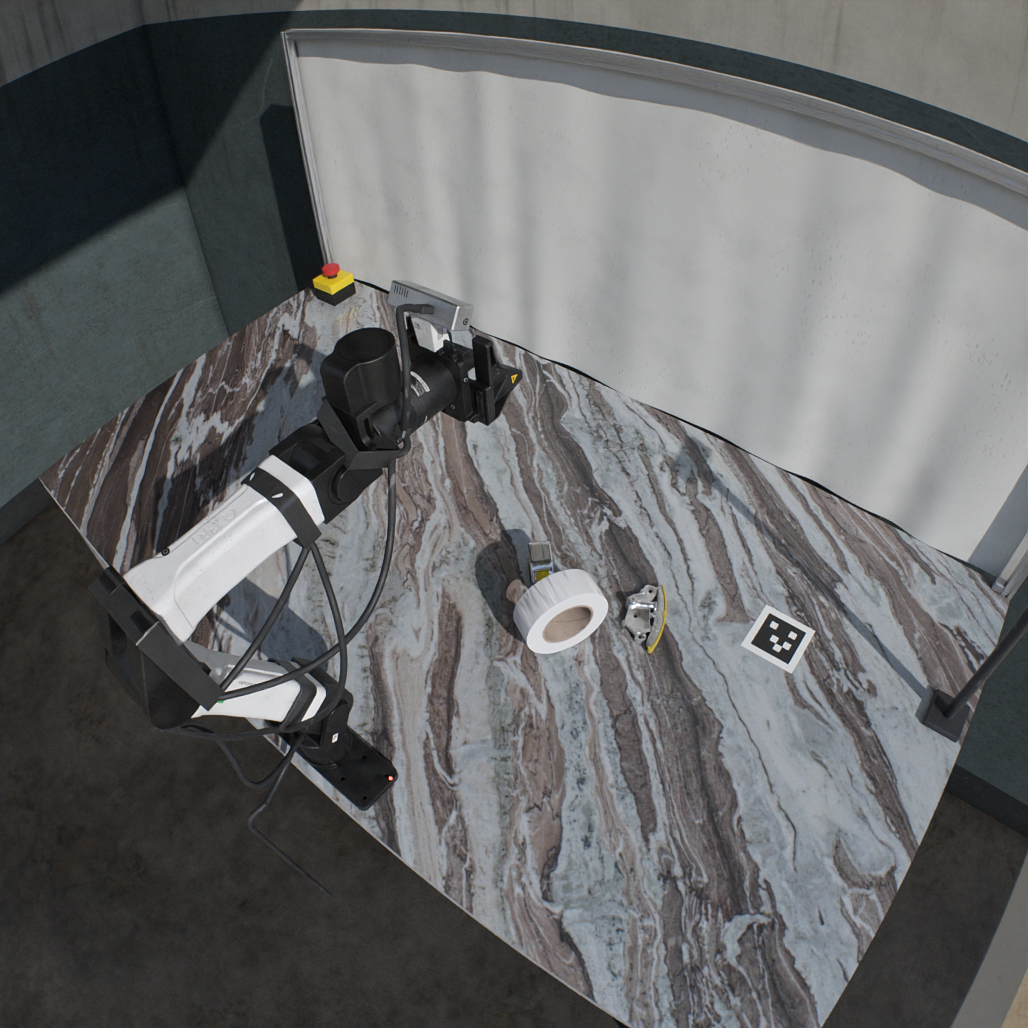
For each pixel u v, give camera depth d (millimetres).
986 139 740
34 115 1676
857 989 1261
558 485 1205
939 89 742
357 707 949
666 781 861
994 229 726
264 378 1445
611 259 1181
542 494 1194
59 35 1591
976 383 871
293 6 1382
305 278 2094
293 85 1336
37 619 2031
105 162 1967
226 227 2230
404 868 1542
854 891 737
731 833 808
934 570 1048
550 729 920
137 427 1369
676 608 1035
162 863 1526
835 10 763
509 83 1062
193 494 1231
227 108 1802
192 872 1516
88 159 1911
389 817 844
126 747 1742
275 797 1661
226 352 1522
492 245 1330
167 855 1542
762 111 838
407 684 972
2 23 1421
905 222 808
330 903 1481
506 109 1103
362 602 1065
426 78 1156
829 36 795
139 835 1573
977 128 739
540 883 782
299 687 757
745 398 1178
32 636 1986
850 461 1108
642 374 1292
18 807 1594
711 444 1256
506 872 793
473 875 792
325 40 1196
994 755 1372
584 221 1165
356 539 1146
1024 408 832
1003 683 1251
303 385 1420
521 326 1429
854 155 794
